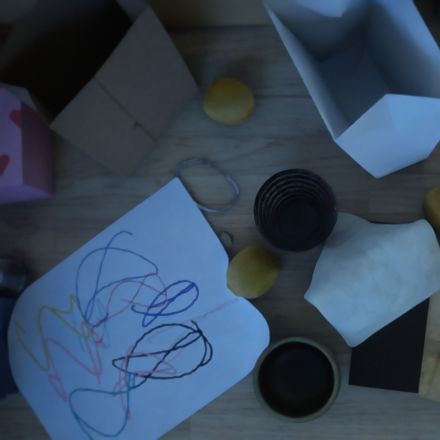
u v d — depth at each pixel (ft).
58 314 2.717
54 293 2.723
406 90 2.580
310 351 2.669
